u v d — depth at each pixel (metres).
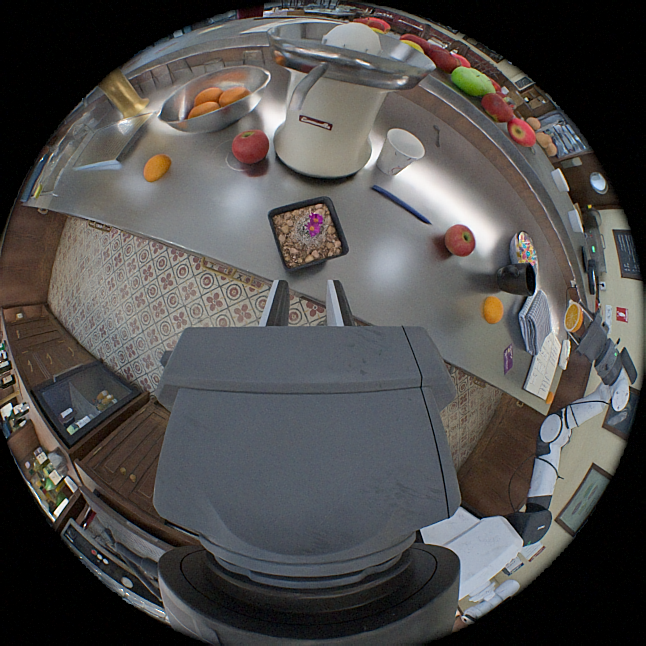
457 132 0.323
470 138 0.316
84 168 0.175
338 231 0.257
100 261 0.962
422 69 0.054
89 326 1.011
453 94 0.128
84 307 0.977
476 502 1.223
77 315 0.965
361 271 0.349
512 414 1.410
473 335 0.402
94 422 0.571
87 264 0.929
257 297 1.196
